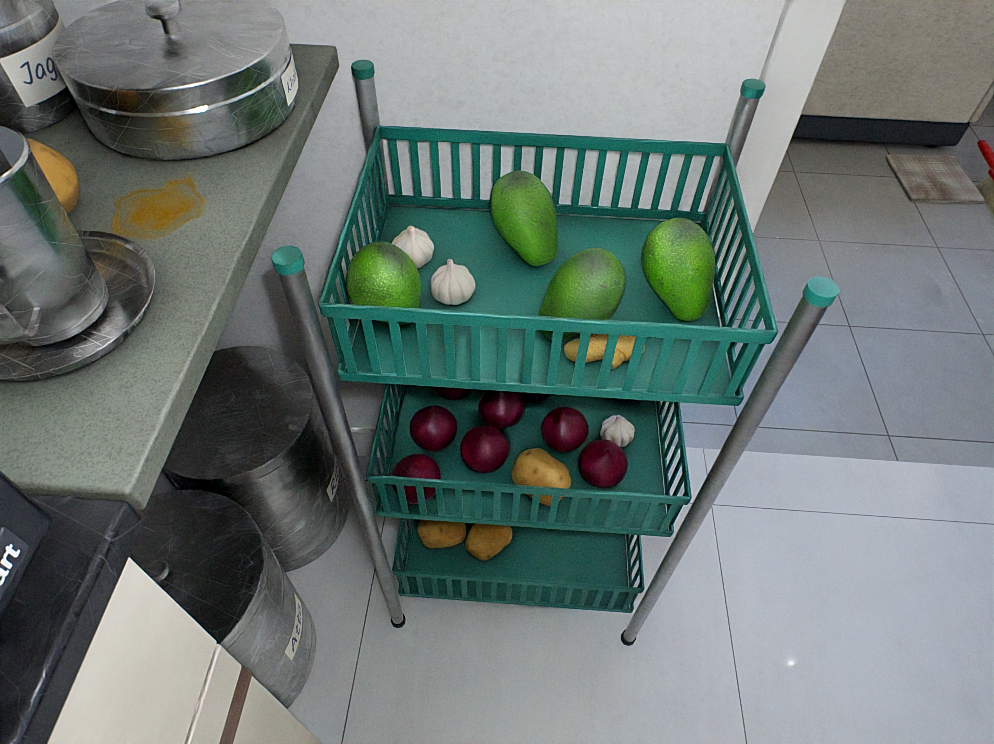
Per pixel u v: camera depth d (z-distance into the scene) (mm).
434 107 714
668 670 1046
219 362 997
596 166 757
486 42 656
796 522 1208
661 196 783
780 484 1257
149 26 527
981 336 1501
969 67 1749
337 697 1015
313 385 1129
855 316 1535
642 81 676
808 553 1171
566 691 1025
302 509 1021
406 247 668
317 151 767
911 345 1481
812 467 1281
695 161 743
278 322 1008
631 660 1055
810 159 1927
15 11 490
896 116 1868
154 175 508
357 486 714
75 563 254
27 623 240
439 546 1044
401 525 986
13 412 369
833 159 1929
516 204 649
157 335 406
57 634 238
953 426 1346
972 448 1313
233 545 816
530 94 695
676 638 1077
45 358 392
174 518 837
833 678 1042
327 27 655
